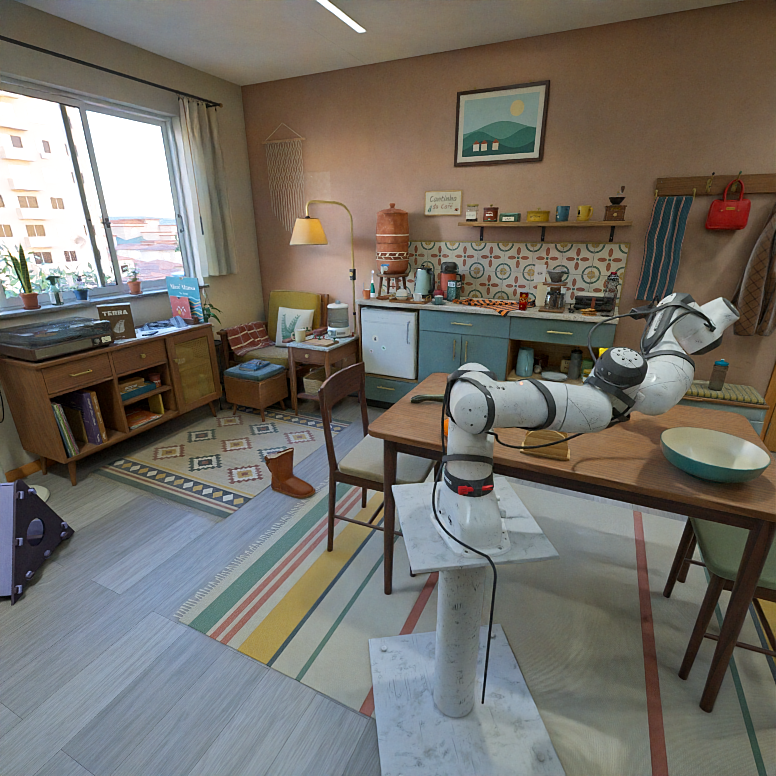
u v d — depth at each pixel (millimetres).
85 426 2586
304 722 1321
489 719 1312
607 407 948
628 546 2037
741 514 1083
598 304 2750
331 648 1548
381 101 3221
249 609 1708
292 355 3286
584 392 959
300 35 2668
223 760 1228
